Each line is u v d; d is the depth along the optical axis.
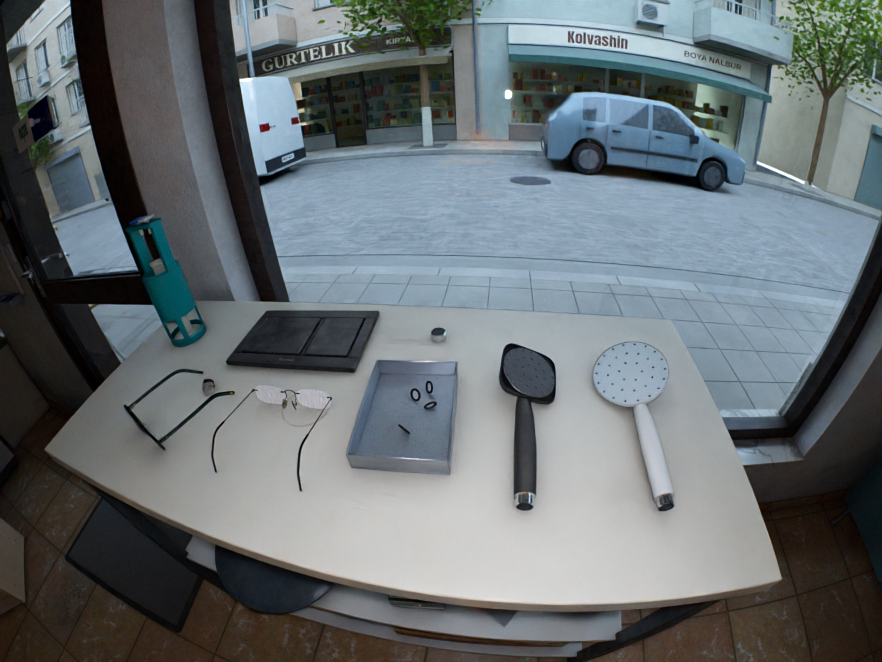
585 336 0.604
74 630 0.689
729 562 0.273
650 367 0.473
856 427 0.744
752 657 0.645
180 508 0.357
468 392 0.513
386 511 0.369
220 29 0.523
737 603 0.811
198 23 0.501
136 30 0.433
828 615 0.636
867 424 0.728
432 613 0.626
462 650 0.776
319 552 0.328
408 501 0.379
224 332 0.668
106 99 0.519
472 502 0.375
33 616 0.655
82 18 0.395
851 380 0.682
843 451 0.816
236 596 0.602
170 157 0.606
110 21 0.411
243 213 0.768
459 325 0.647
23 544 0.886
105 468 0.390
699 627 0.788
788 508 1.034
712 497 0.339
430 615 0.623
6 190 0.706
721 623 0.775
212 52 0.543
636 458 0.400
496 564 0.316
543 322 0.643
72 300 0.951
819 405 0.814
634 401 0.452
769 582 0.242
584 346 0.582
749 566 0.262
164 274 0.554
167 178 0.636
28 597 0.709
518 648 0.769
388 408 0.489
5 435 1.283
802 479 0.926
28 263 0.876
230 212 0.760
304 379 0.548
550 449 0.425
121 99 0.525
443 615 0.622
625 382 0.477
